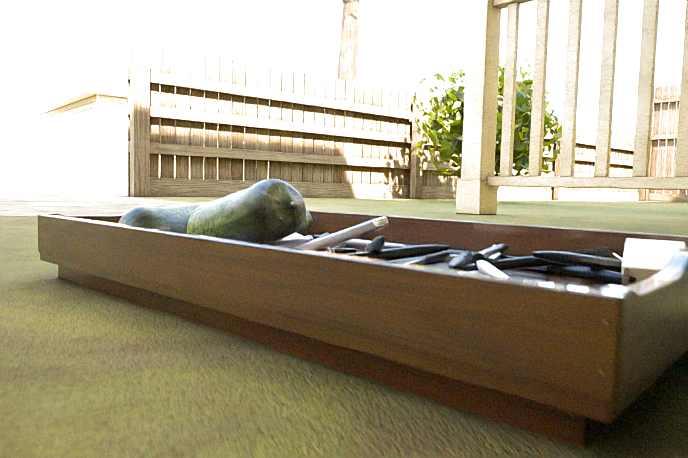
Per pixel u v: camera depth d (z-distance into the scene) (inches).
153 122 145.24
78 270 20.03
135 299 18.31
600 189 309.22
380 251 19.30
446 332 9.68
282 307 12.56
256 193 17.67
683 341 11.10
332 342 11.61
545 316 8.49
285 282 12.46
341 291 11.32
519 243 23.63
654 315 9.22
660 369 10.01
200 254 14.68
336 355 12.25
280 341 13.50
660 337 9.64
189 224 20.41
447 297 9.64
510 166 87.70
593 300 8.00
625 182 73.80
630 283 18.43
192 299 15.10
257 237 18.08
